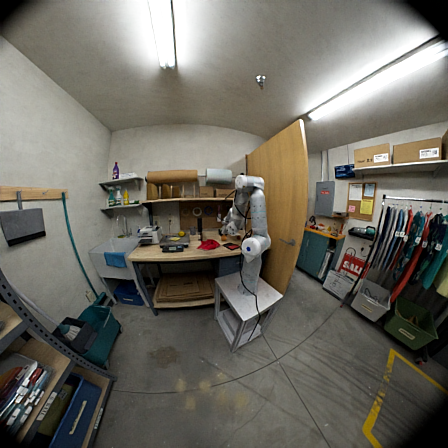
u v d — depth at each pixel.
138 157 1.119
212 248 0.995
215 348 0.658
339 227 1.211
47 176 0.287
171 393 0.269
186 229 1.467
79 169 0.576
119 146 0.995
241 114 0.957
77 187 0.591
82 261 0.634
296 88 0.435
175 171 1.113
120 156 1.039
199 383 0.360
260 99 0.674
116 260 0.798
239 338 0.533
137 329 0.722
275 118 0.913
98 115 0.551
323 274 1.280
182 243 0.986
